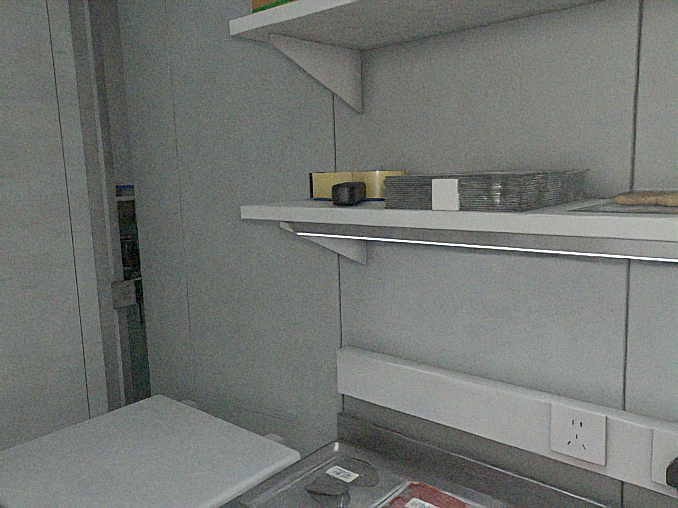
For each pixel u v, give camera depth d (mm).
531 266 1008
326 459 1245
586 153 925
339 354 1282
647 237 619
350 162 1243
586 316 958
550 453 988
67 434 1469
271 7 982
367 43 1112
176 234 1711
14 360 1615
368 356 1236
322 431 1410
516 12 922
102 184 1844
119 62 3858
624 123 884
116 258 1896
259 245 1474
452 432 1162
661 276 879
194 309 1701
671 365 886
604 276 932
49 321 1678
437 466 1166
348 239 1197
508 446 1084
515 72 983
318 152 1300
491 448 1108
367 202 1016
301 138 1328
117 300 1842
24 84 1586
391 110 1157
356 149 1228
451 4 860
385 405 1214
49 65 1631
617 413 928
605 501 980
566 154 945
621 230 634
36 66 1606
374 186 1053
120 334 1925
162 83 1656
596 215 653
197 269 1665
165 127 1676
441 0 837
